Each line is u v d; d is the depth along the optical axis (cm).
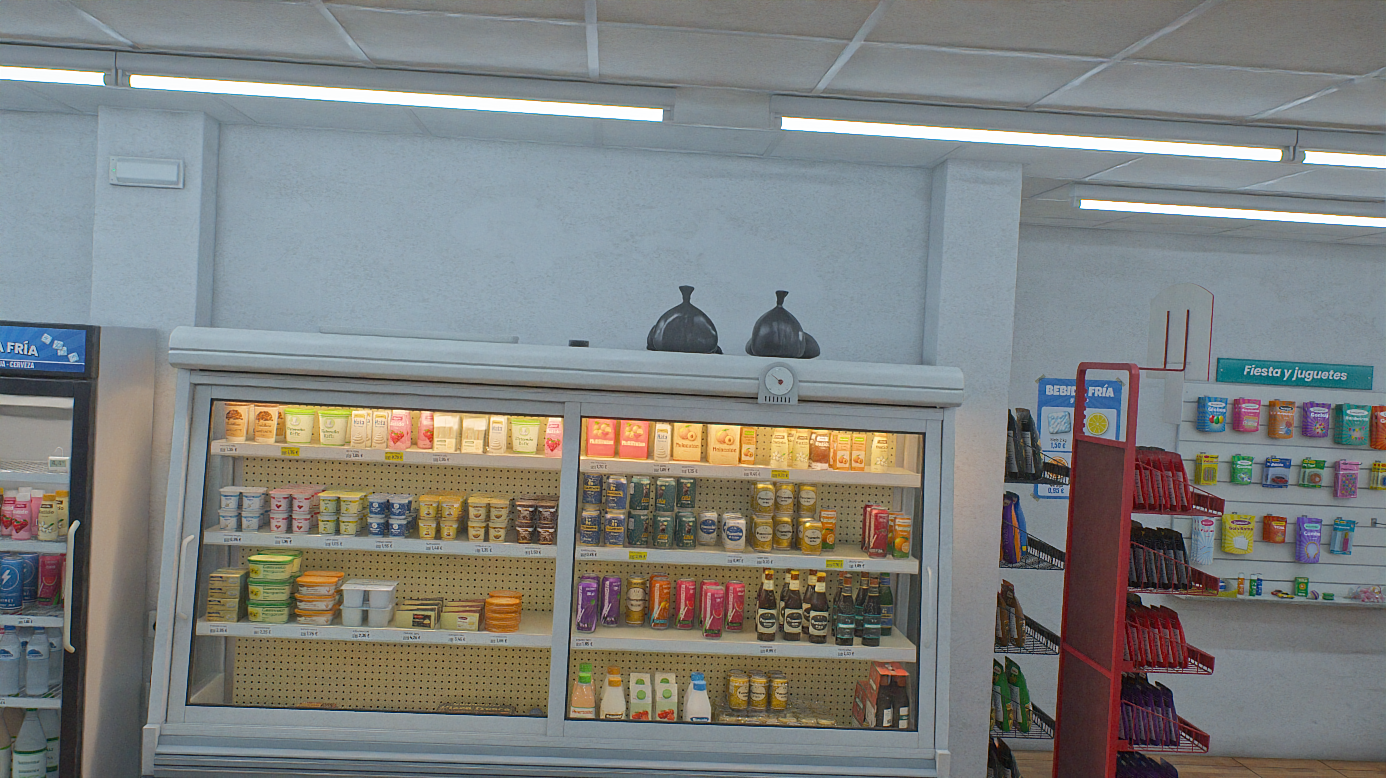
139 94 409.3
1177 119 359.6
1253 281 639.3
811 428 404.1
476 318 461.2
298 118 438.1
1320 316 642.1
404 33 308.8
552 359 389.4
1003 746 502.6
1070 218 602.1
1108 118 361.6
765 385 392.1
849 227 469.1
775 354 402.1
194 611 388.4
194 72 346.0
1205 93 327.7
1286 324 641.1
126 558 417.3
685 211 465.0
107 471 397.6
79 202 450.9
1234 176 456.2
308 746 381.6
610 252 463.6
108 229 434.3
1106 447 428.4
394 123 437.9
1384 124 354.3
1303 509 642.6
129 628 423.2
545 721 392.5
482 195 460.0
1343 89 315.4
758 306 467.7
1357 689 649.2
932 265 463.0
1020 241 630.9
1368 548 645.5
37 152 449.4
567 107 353.4
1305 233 609.8
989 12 264.2
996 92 339.5
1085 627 438.7
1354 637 648.3
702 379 392.1
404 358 386.1
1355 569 645.4
